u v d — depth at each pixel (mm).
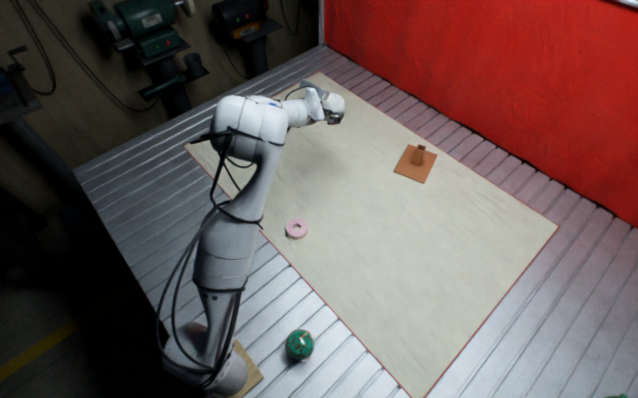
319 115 876
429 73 1365
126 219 1128
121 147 1329
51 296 1826
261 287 985
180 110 2027
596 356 861
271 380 838
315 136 1350
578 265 1009
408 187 1191
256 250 1056
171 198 1177
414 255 1034
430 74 1363
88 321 1744
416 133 1354
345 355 870
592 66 942
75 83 1805
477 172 1229
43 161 1763
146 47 1624
